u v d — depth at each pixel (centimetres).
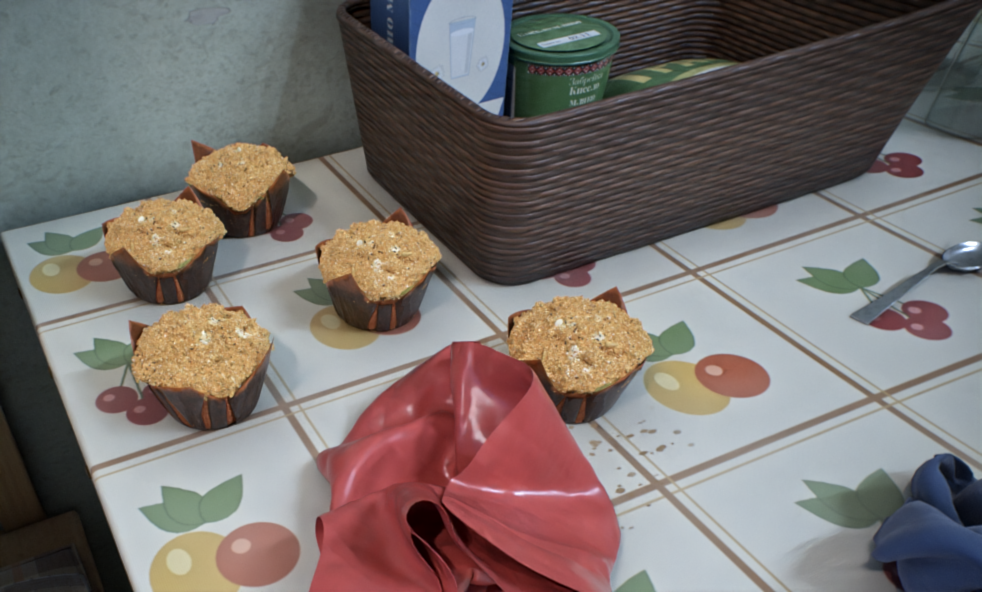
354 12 71.5
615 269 66.1
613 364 50.3
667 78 78.0
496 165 57.0
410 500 39.2
